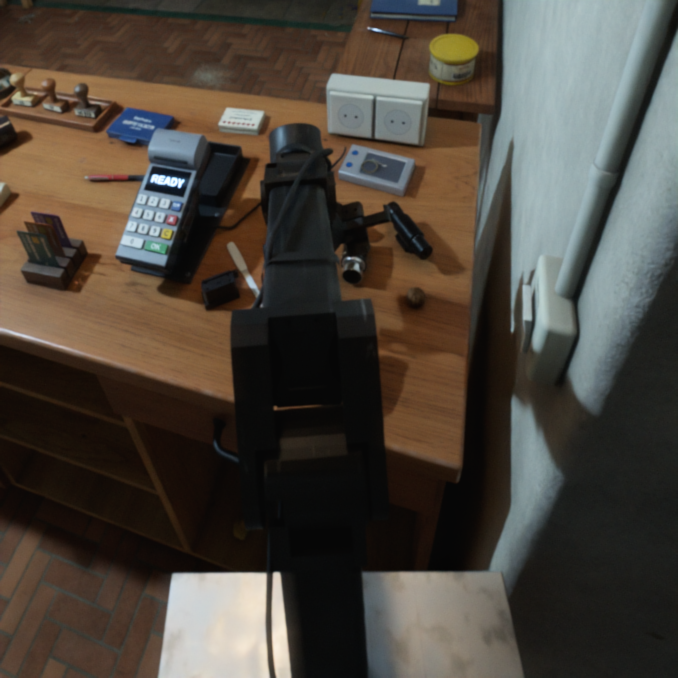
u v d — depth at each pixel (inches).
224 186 38.75
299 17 137.08
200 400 29.48
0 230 38.81
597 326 15.96
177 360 30.31
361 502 12.13
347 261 32.43
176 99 48.60
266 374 12.25
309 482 12.17
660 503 18.46
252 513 12.32
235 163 40.27
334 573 13.02
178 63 126.41
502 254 40.56
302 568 12.73
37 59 133.58
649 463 17.44
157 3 150.22
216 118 46.05
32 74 53.94
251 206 38.31
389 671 21.29
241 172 40.69
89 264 35.83
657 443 16.77
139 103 48.67
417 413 27.08
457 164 39.50
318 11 138.52
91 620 53.19
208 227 37.02
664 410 15.85
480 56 61.06
